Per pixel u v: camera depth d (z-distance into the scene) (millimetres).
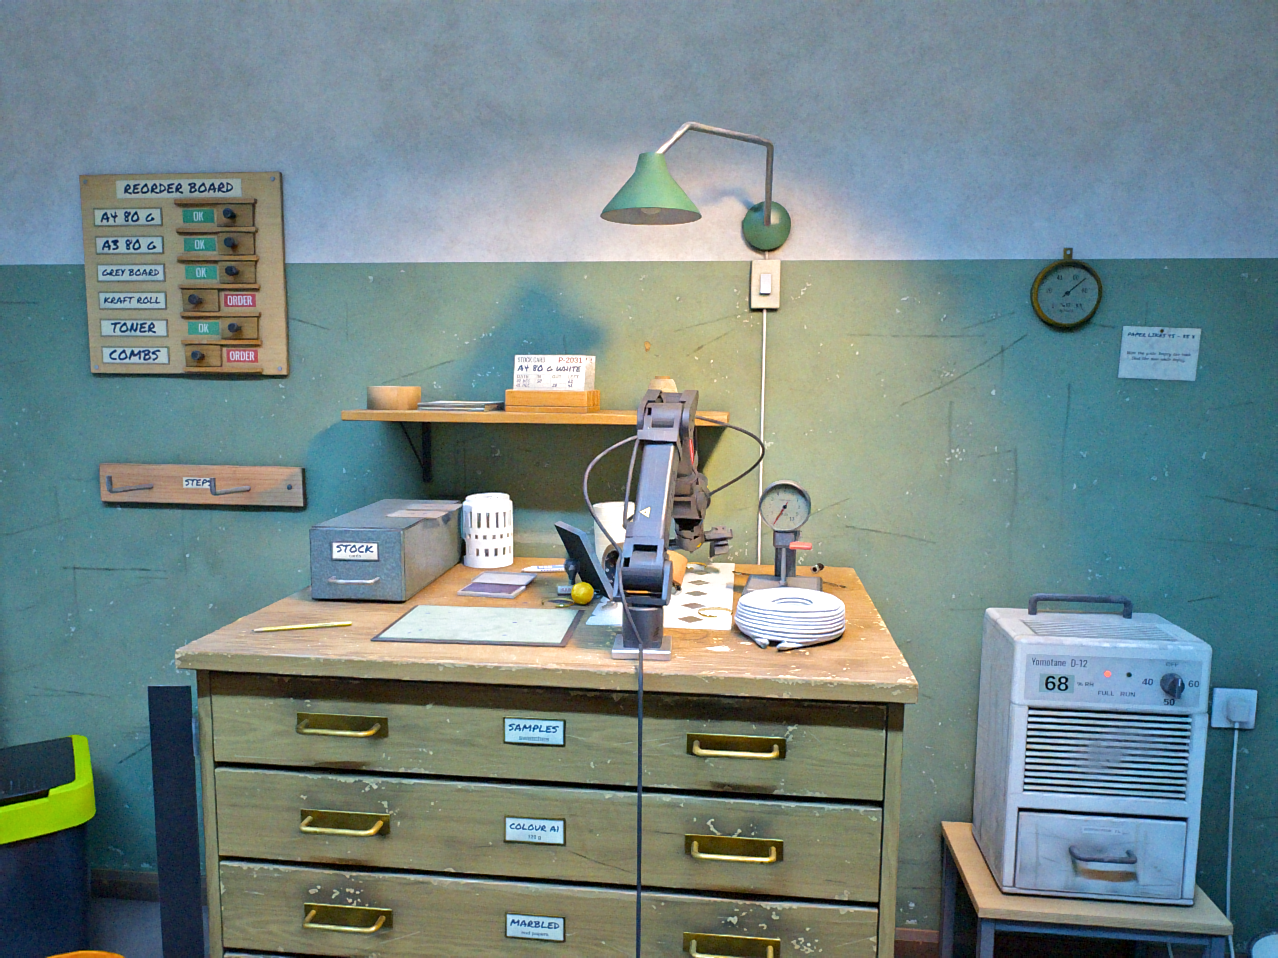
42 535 2189
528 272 1983
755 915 1308
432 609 1553
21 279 2119
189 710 1361
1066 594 1796
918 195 1874
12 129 2080
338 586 1610
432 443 2052
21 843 1847
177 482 2112
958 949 2032
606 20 1904
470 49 1943
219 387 2095
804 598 1464
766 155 1762
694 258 1940
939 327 1899
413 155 1983
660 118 1915
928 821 2022
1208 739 1933
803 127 1884
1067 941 2012
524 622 1477
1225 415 1855
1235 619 1899
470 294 2003
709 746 1285
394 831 1357
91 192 2061
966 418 1914
